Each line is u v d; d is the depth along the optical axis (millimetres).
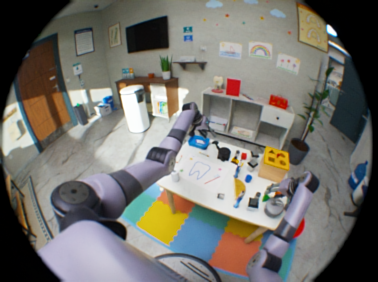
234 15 1199
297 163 1481
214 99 2063
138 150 1844
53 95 1822
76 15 1331
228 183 804
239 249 858
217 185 797
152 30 1737
